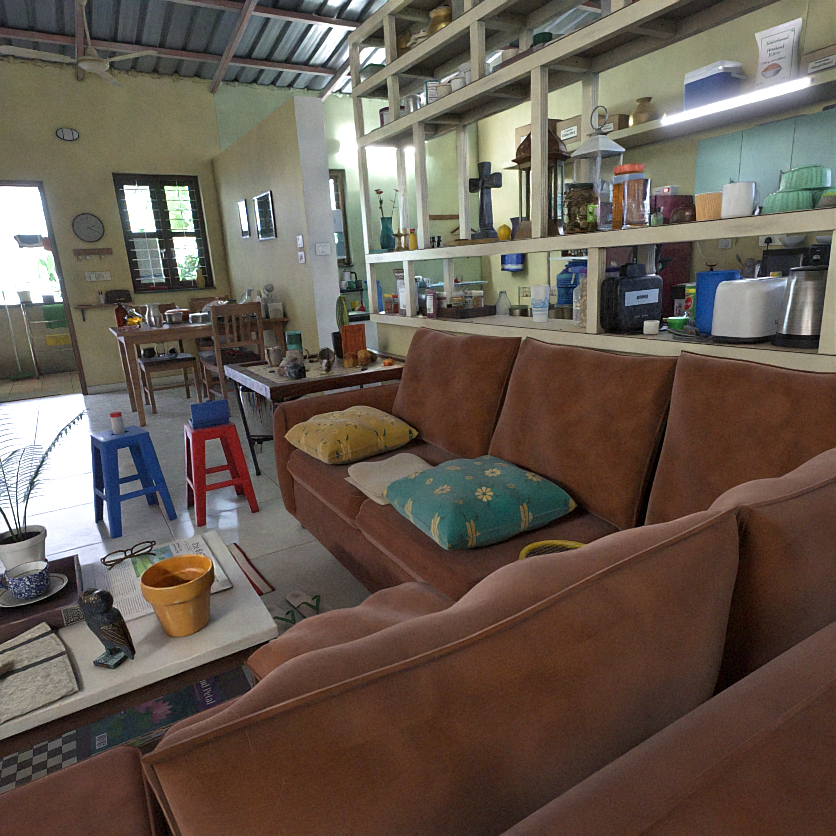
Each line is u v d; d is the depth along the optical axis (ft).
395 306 11.536
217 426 9.404
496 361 7.065
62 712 3.491
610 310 6.867
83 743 4.461
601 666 1.533
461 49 9.464
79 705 3.531
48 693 3.528
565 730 1.463
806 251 14.609
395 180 24.953
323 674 1.354
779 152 15.069
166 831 2.877
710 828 1.268
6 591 4.627
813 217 4.904
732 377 4.494
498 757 1.388
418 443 8.135
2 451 14.247
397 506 5.600
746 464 4.226
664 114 17.646
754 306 5.585
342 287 23.218
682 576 1.737
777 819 1.297
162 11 16.635
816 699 1.569
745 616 2.153
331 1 17.162
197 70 20.230
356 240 24.584
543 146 7.381
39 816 2.822
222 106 21.107
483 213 9.267
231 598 4.466
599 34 6.345
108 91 19.357
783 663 1.791
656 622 1.631
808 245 15.834
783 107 15.502
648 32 6.386
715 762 1.412
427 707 1.337
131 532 9.265
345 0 17.360
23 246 24.156
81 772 3.059
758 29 15.988
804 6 15.016
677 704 1.706
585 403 5.583
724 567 1.841
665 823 1.271
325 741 1.221
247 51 19.427
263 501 10.184
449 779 1.303
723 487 4.347
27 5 15.864
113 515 9.055
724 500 2.267
